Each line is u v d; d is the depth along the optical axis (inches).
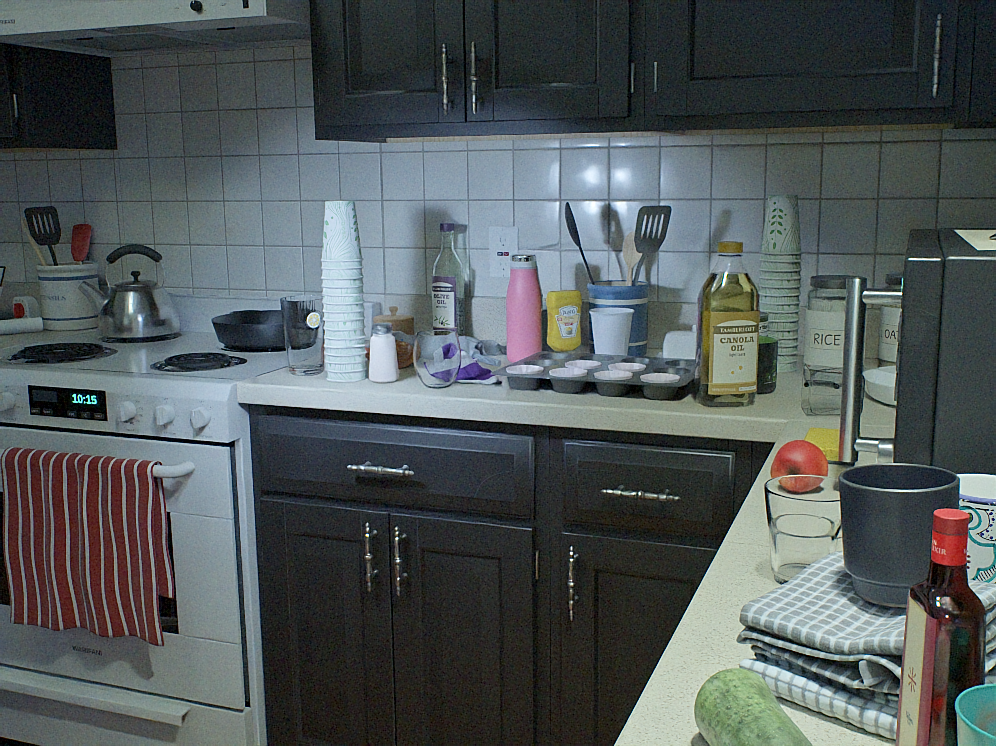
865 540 30.77
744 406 70.00
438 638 78.68
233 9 82.55
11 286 118.02
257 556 84.06
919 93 71.22
